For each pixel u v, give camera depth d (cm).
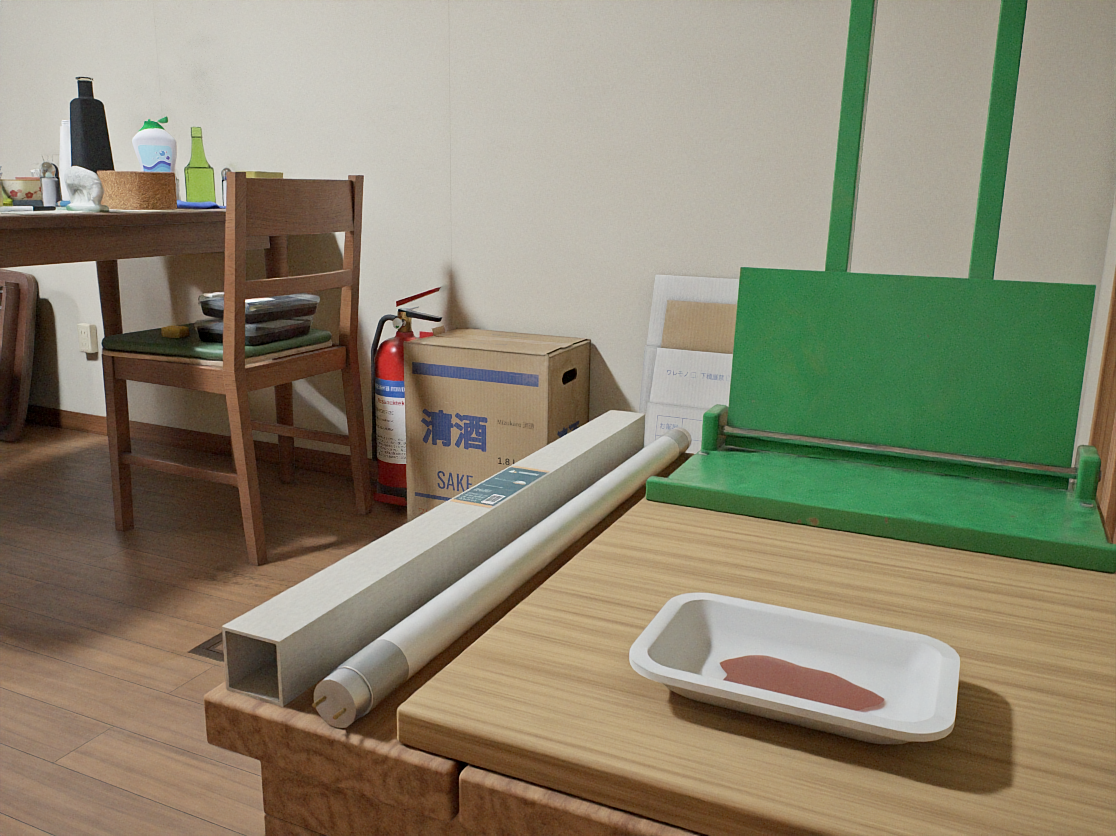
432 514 68.4
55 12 267.8
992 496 78.8
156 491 243.0
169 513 227.1
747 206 198.2
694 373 203.8
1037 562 66.0
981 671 50.8
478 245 226.7
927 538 68.7
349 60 231.0
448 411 209.5
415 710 46.2
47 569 193.6
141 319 278.5
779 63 189.7
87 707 143.4
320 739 48.0
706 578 62.3
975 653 52.8
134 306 278.6
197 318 269.2
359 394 224.3
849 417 87.3
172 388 279.1
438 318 222.8
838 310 86.7
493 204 222.7
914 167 183.3
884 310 85.1
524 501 74.7
